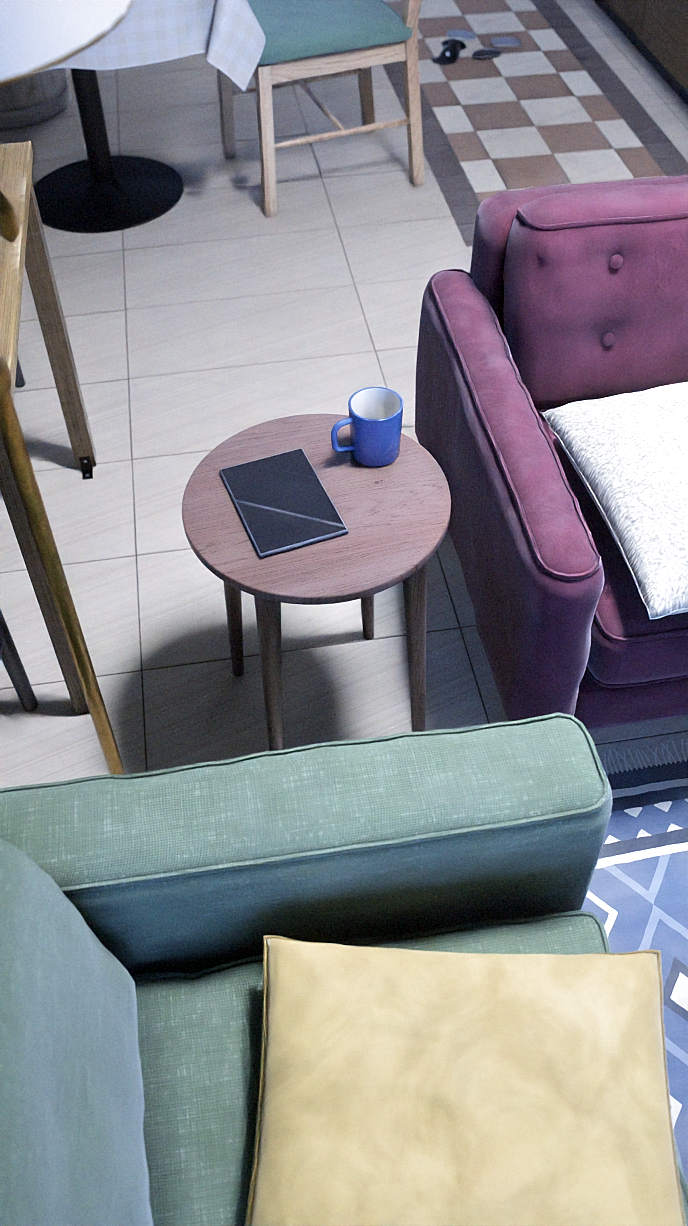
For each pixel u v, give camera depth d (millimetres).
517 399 1638
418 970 1085
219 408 2595
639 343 1768
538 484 1510
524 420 1605
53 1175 829
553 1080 996
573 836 1183
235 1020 1176
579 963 1098
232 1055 1146
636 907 1721
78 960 1006
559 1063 1004
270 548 1536
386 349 2742
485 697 2010
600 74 3833
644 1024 1049
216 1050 1150
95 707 1438
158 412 2590
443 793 1168
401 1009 1051
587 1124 971
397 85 3795
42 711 2010
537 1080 996
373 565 1521
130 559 2267
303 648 2100
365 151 3462
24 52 700
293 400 2609
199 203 3259
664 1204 944
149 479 2431
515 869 1214
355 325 2813
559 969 1087
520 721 1246
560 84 3780
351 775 1186
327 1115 988
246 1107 1106
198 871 1125
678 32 3487
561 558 1416
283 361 2718
